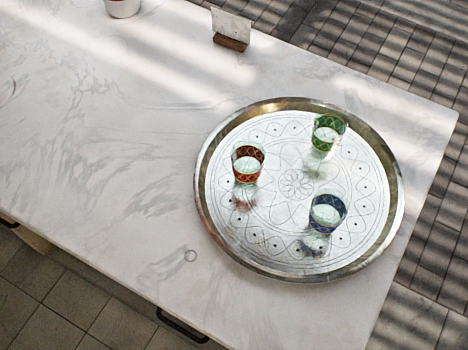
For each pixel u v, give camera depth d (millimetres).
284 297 678
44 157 791
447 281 1622
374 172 780
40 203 748
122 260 703
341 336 652
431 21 2257
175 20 955
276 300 676
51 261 1641
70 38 927
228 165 784
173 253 709
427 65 2112
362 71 2091
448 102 2009
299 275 688
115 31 937
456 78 2077
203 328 656
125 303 1523
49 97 854
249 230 726
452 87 2051
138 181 770
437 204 1769
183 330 792
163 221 735
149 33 936
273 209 745
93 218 736
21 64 892
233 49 915
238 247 712
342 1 2312
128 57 904
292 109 842
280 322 661
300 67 897
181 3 979
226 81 878
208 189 761
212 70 891
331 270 696
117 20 953
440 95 2035
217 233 714
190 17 960
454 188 1803
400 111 847
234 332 653
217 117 837
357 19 2253
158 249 712
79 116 834
